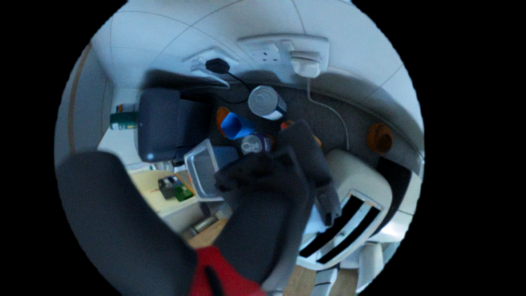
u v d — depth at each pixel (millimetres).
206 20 85
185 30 104
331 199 71
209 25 99
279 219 54
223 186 103
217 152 339
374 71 51
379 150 132
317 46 85
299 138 70
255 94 261
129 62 165
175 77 415
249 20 84
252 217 58
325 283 80
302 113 296
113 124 331
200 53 189
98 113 203
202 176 419
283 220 53
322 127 268
